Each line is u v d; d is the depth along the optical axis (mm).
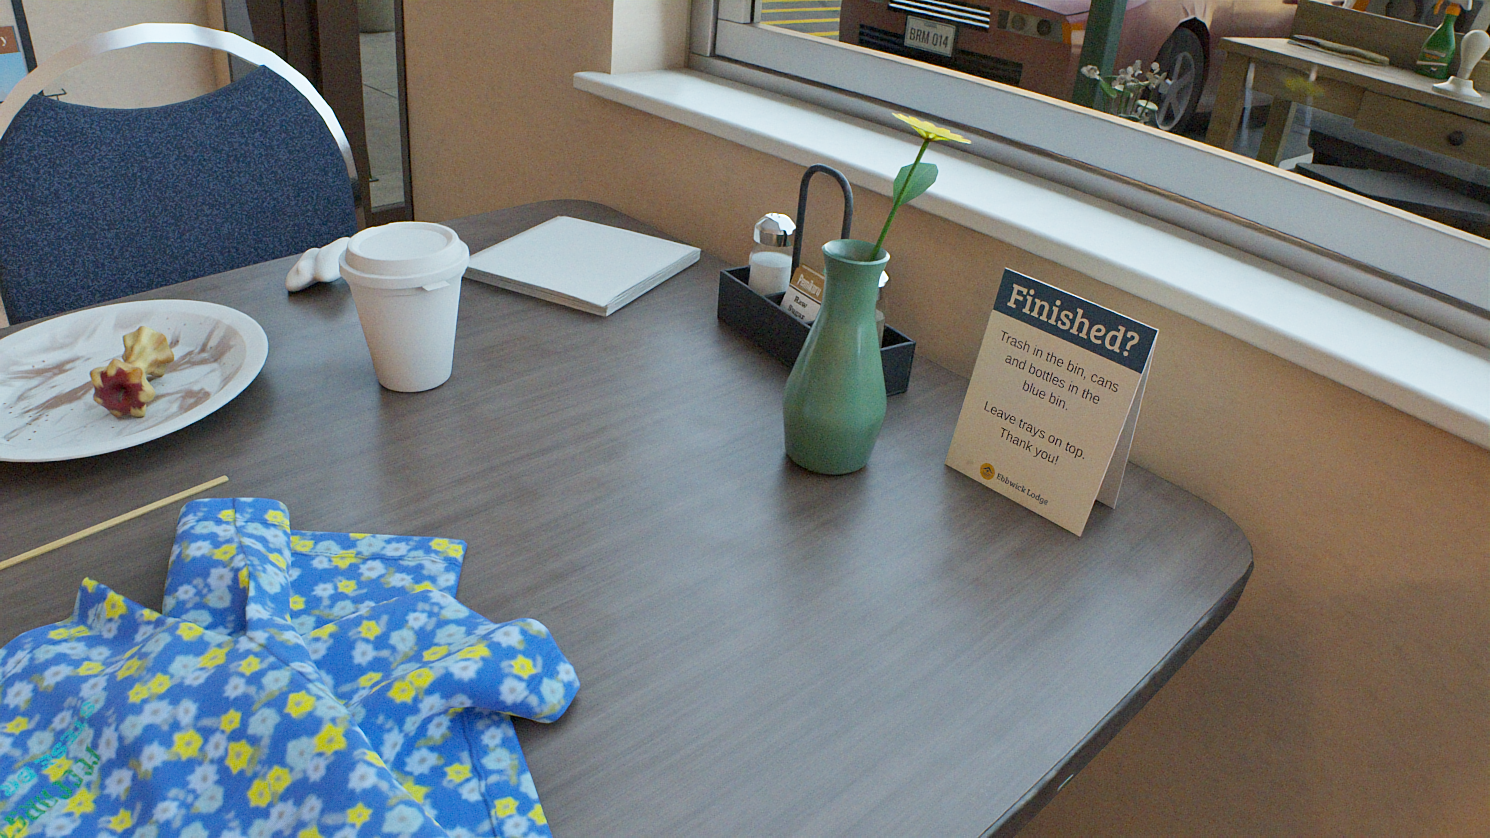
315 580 467
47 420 567
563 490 559
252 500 488
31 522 483
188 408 594
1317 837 666
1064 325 545
